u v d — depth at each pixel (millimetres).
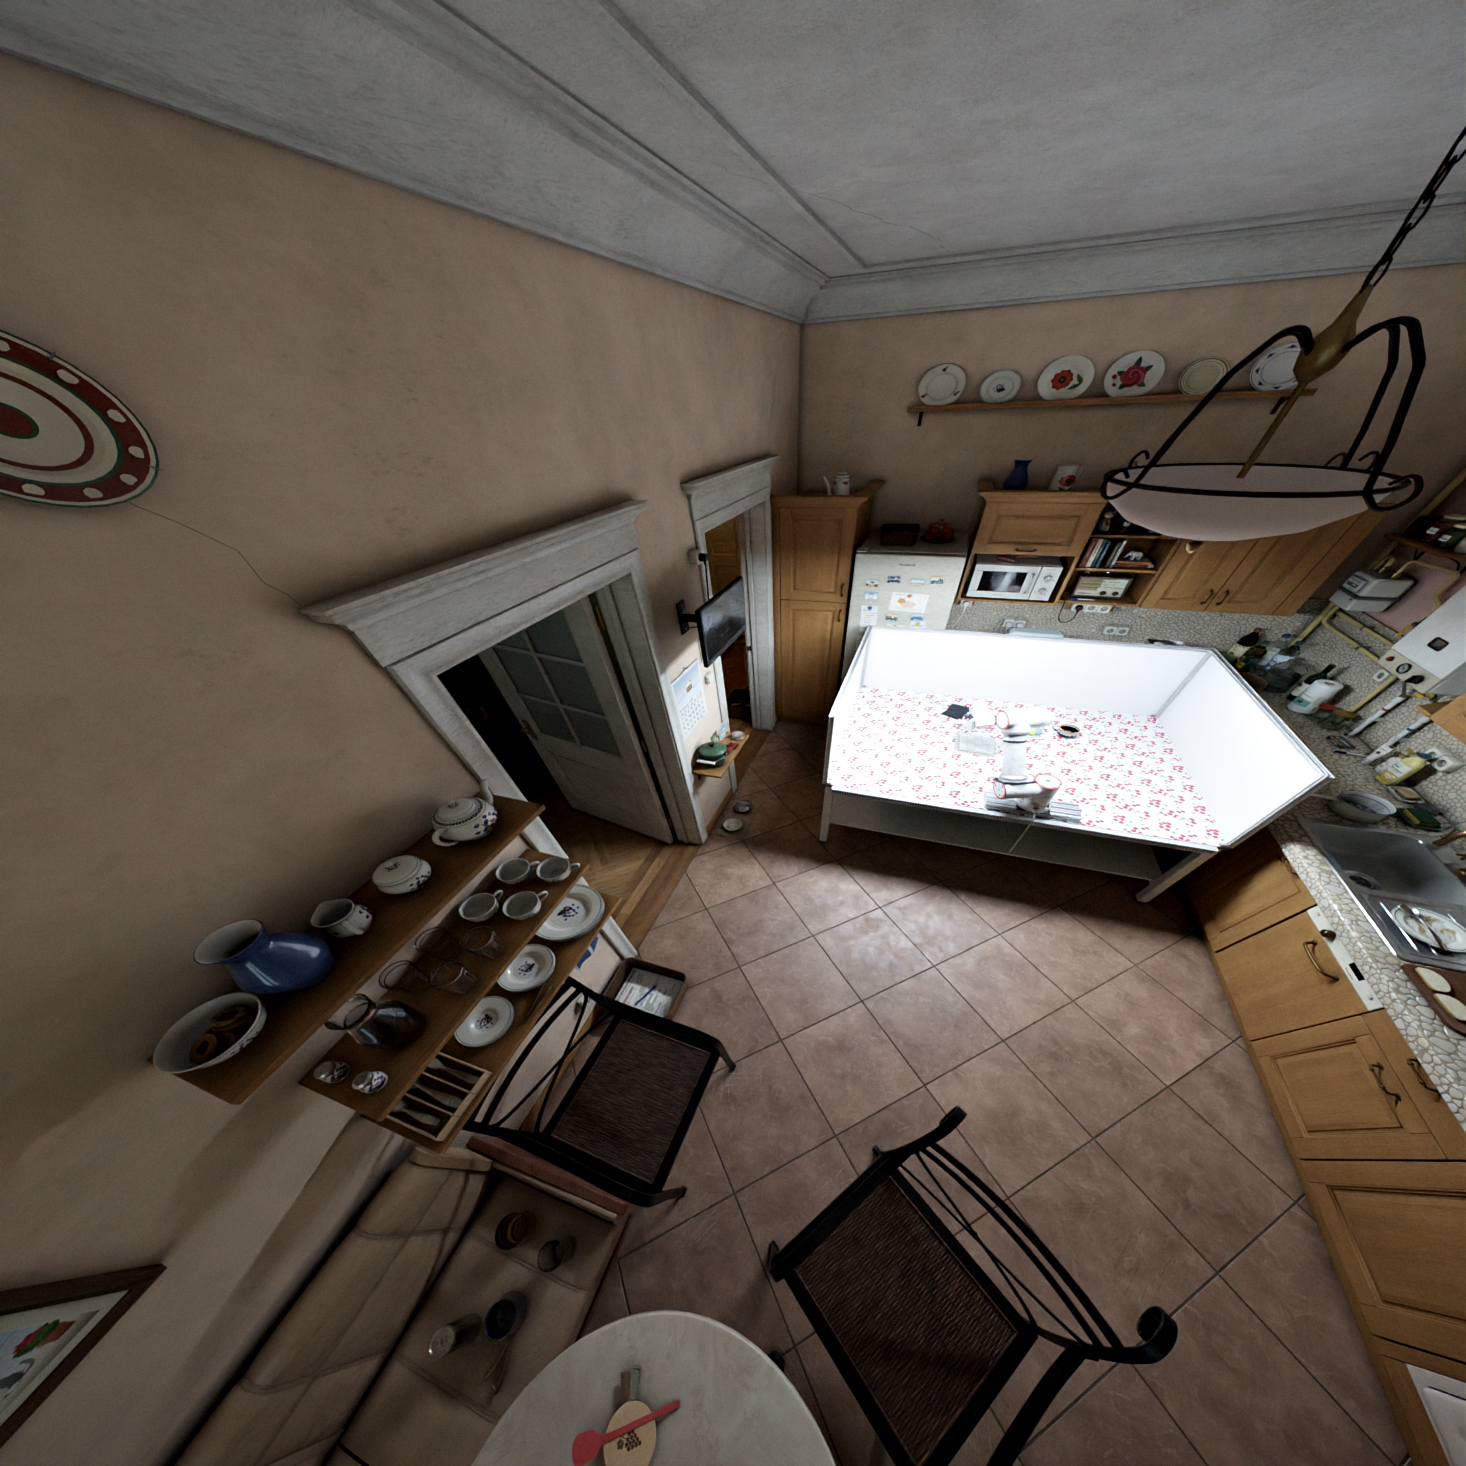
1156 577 2777
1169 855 2906
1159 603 2859
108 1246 784
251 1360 1065
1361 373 2189
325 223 735
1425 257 1905
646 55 762
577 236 1138
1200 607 2812
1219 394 2300
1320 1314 1474
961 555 2743
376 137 741
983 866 2902
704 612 1850
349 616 845
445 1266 1380
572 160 991
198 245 626
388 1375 1219
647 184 1157
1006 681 3112
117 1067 743
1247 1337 1445
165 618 678
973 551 2896
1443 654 2018
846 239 1773
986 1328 1240
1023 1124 1884
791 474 3068
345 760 949
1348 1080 1600
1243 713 2271
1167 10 745
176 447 650
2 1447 724
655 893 2846
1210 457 2549
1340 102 1030
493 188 922
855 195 1381
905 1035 2161
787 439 2848
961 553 2765
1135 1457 1292
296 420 758
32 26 479
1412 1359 1281
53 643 595
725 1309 1533
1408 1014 1448
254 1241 1008
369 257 795
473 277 958
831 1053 2115
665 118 957
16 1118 659
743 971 2435
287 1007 831
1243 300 2130
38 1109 676
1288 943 1941
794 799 3456
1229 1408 1347
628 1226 1614
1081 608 3036
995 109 987
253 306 685
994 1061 2063
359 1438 1145
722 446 2108
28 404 535
